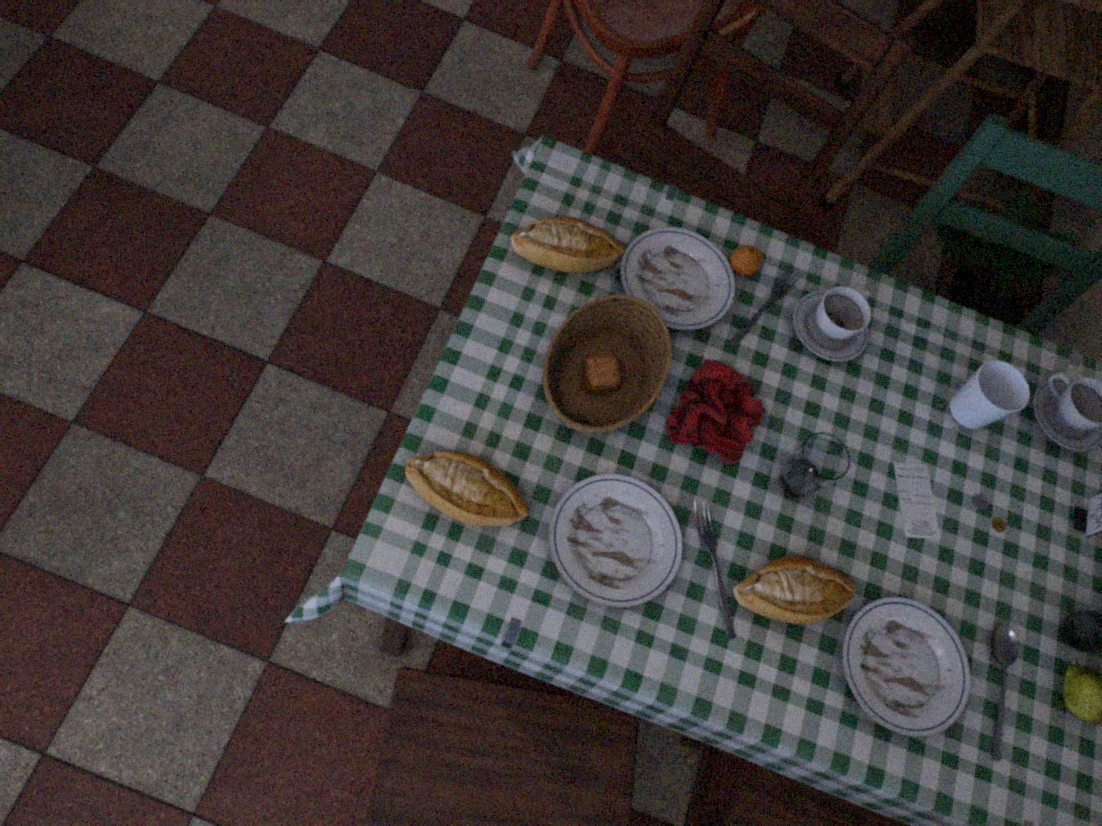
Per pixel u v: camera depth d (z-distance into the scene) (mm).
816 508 1410
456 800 1437
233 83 2452
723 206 2000
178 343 2135
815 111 1859
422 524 1292
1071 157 1650
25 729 1770
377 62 2566
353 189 2387
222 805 1778
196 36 2492
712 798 1944
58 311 2115
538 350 1434
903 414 1506
